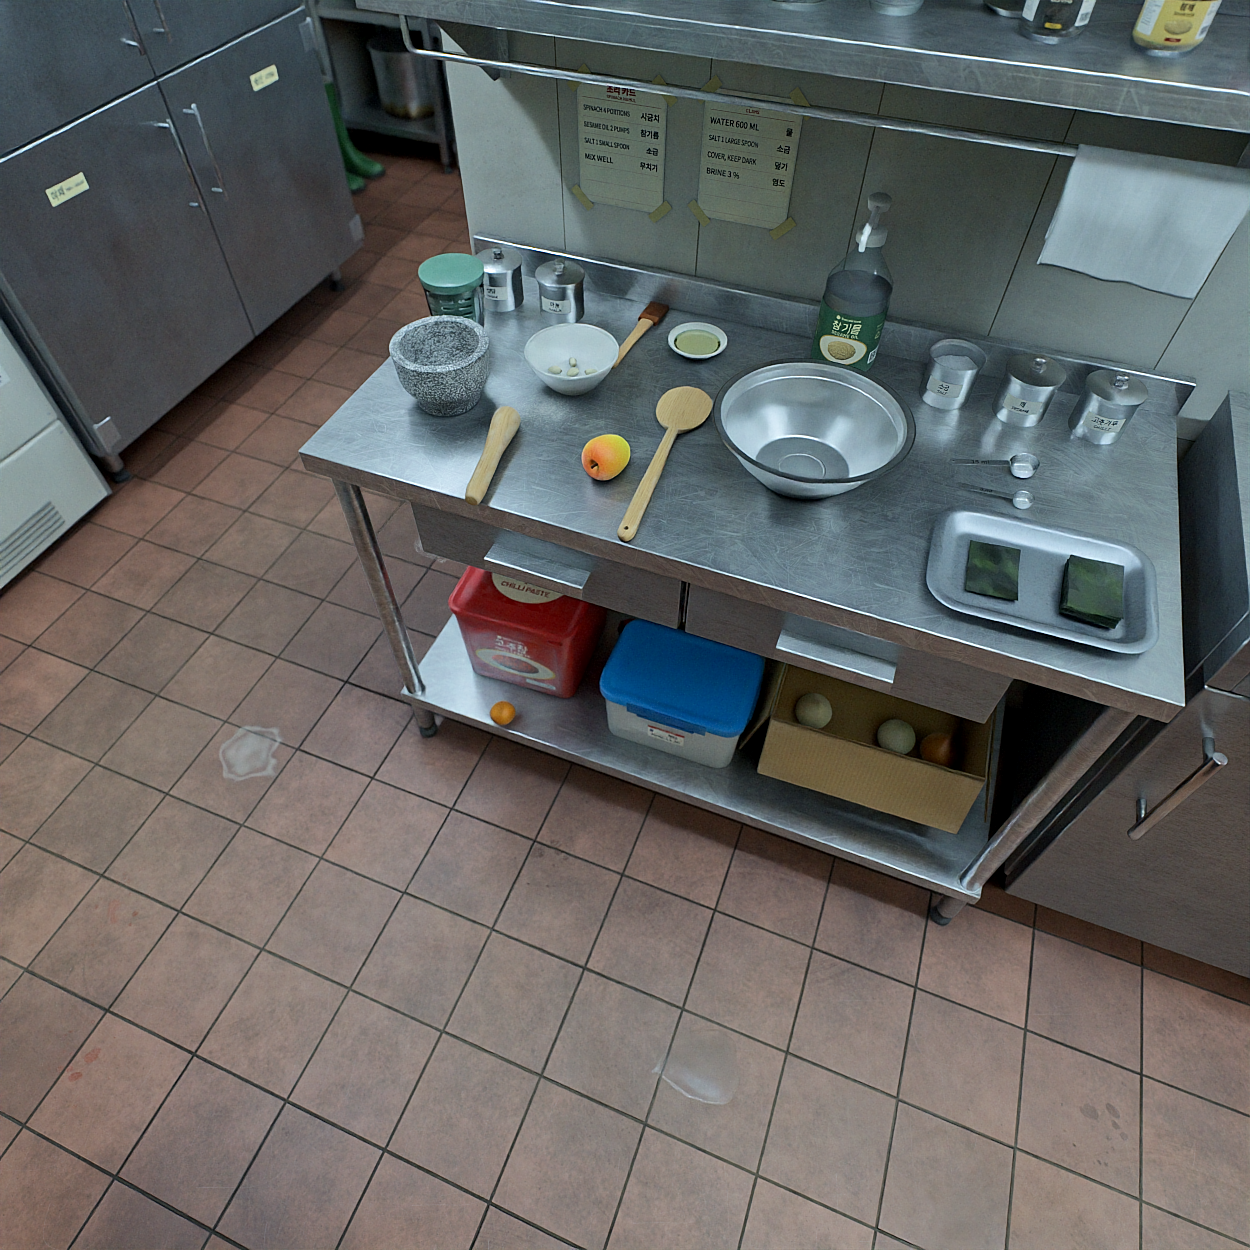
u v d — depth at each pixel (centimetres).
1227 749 110.5
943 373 128.2
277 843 176.6
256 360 285.4
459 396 126.8
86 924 166.0
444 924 166.0
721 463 124.5
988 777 145.0
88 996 157.6
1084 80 86.0
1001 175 117.9
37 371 211.5
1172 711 99.1
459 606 164.0
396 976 159.9
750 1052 151.7
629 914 167.3
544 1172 140.2
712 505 118.8
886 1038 153.1
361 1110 145.9
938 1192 138.5
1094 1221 136.1
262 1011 155.9
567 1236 134.8
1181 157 108.8
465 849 175.8
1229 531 110.1
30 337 203.0
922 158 120.1
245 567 225.8
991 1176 139.9
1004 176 117.9
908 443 112.7
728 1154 141.8
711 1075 149.3
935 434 128.7
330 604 217.7
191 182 222.3
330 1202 137.6
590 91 130.2
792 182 129.0
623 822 179.6
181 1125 144.5
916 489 121.0
